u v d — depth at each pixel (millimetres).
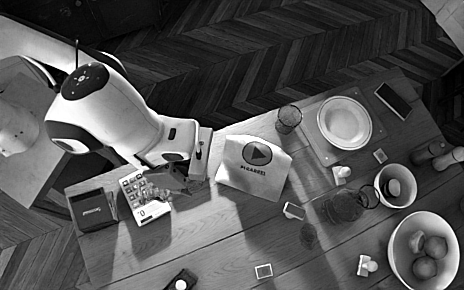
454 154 858
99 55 468
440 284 746
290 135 970
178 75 1893
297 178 922
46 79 1752
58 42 438
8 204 1542
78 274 1447
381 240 867
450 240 792
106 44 1952
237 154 886
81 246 811
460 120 1921
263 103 1856
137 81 1861
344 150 958
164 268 808
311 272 826
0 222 1502
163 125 466
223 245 840
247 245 844
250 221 869
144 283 790
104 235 828
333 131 972
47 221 1529
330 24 2131
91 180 880
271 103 1860
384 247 860
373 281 822
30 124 909
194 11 2091
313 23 2121
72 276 1441
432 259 769
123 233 834
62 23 1535
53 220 1534
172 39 1990
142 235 836
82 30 1648
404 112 1020
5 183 878
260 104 1853
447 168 965
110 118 379
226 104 1839
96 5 1539
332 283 817
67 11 1481
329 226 875
